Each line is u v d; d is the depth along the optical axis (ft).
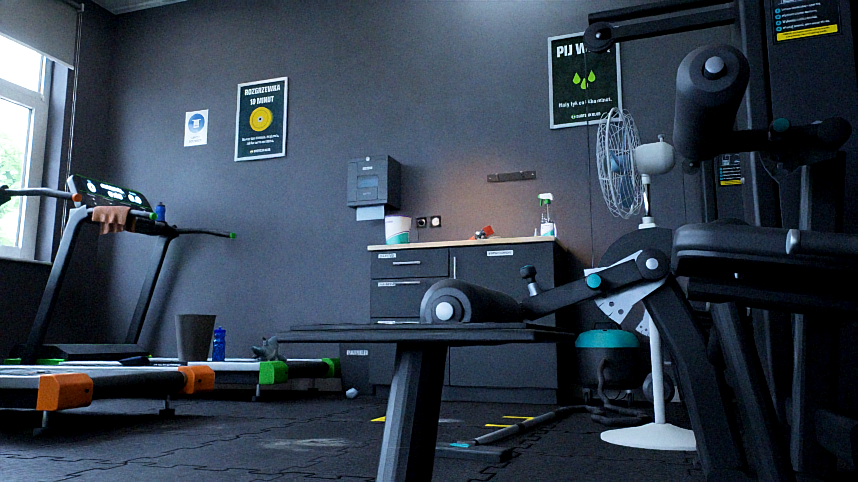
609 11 6.627
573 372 12.428
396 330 1.927
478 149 13.789
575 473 5.339
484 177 13.646
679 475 5.302
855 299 3.448
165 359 14.951
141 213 12.925
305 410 10.177
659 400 7.175
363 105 14.926
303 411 10.034
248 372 11.822
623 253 6.271
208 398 12.461
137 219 14.317
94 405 11.321
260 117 15.847
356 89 15.056
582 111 13.119
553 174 13.147
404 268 12.245
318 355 14.350
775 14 5.803
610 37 6.603
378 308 12.304
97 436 7.586
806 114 5.597
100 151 17.274
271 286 15.037
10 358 13.819
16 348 13.804
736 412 7.946
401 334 1.910
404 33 14.840
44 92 16.422
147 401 11.958
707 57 3.400
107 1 17.392
